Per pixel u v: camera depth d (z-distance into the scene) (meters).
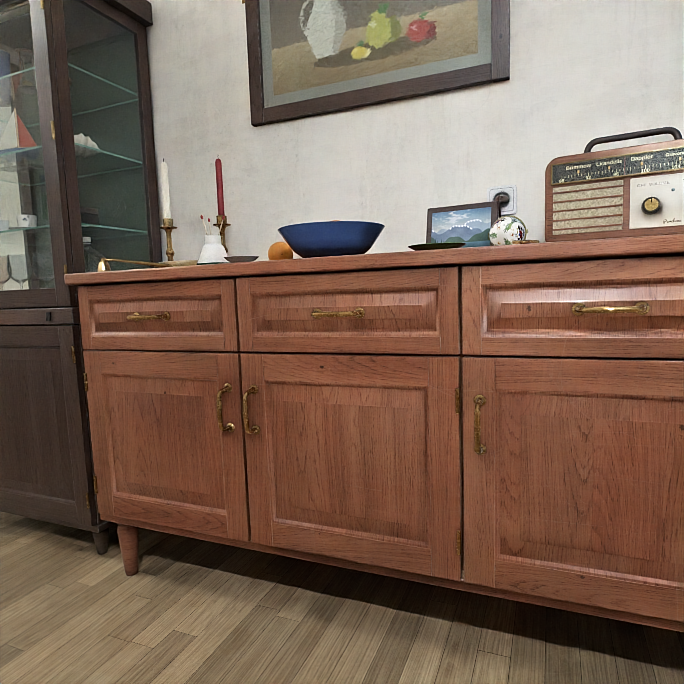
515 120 1.310
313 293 1.072
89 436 1.511
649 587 0.880
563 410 0.906
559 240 1.032
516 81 1.298
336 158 1.512
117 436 1.343
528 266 0.897
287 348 1.107
